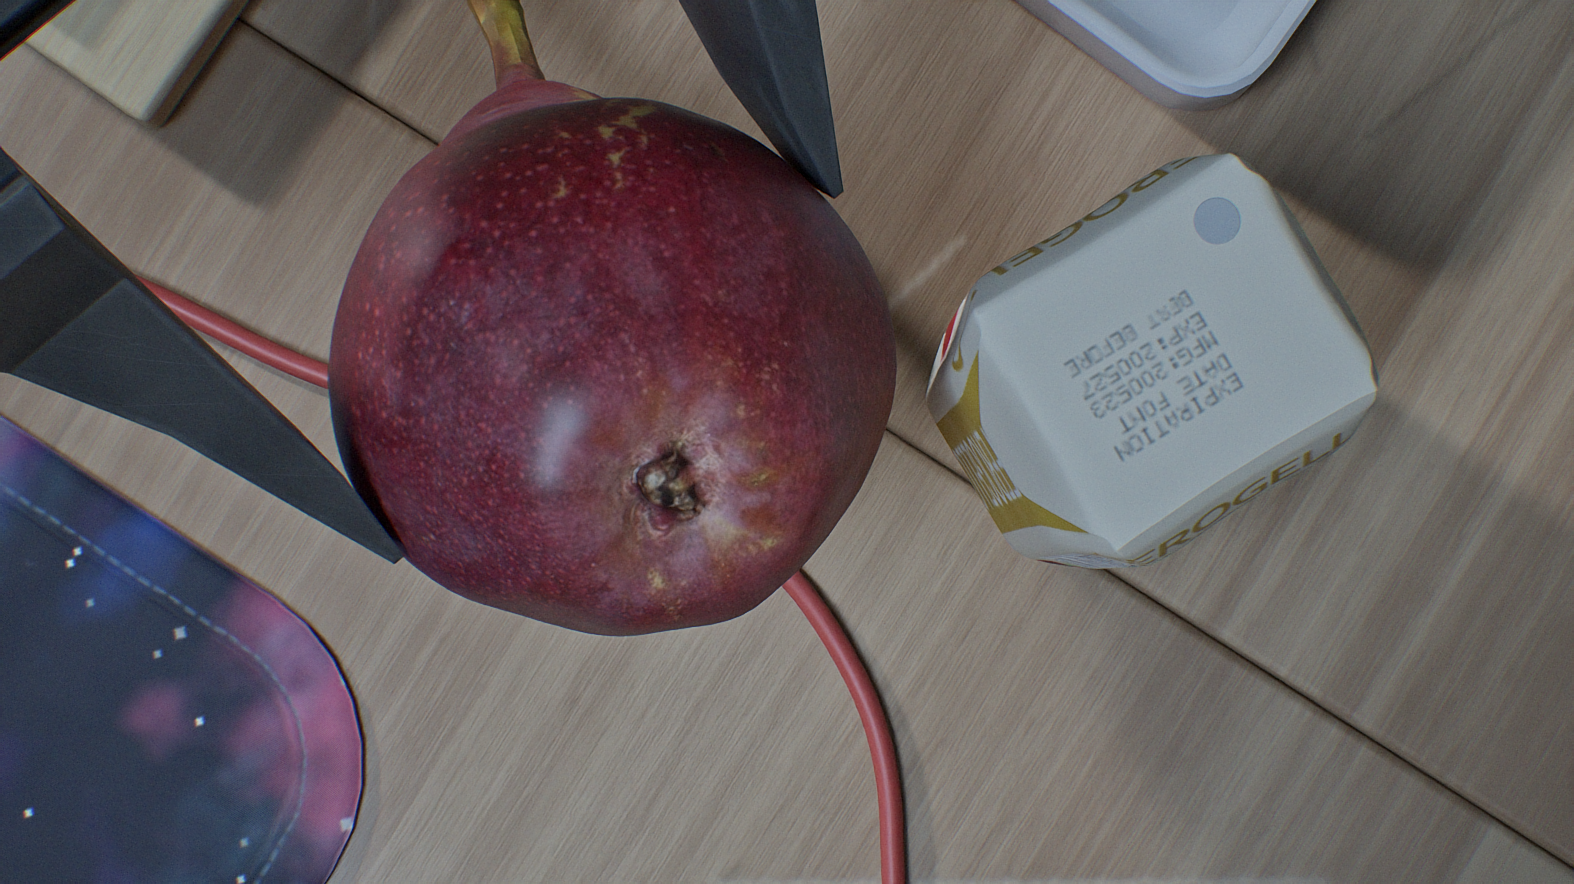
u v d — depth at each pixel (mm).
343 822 482
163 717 483
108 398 351
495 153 378
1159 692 486
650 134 379
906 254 489
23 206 322
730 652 486
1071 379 382
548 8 491
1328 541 487
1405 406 488
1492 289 489
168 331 352
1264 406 382
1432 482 487
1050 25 484
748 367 365
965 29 491
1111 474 381
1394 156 490
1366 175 490
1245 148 490
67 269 333
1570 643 486
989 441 397
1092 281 383
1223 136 490
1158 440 382
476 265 368
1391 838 485
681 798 484
